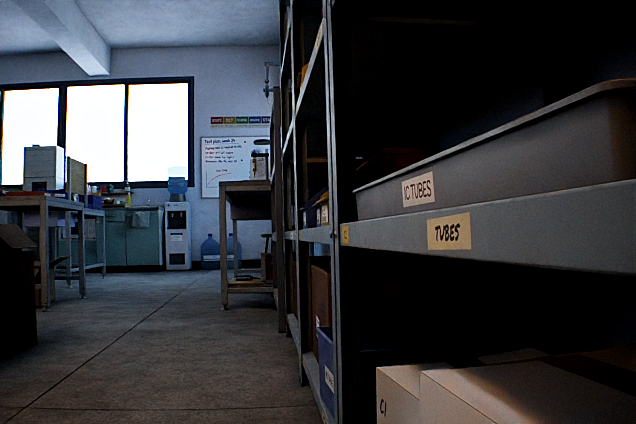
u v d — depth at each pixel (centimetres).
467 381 44.1
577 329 84.6
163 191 754.2
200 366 181.7
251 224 762.9
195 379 164.4
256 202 504.0
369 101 141.3
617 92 20.6
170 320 285.7
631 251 16.1
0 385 149.6
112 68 756.8
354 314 81.8
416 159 90.6
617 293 77.1
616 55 75.4
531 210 22.9
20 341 201.2
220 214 328.4
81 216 392.6
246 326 264.4
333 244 83.8
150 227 694.5
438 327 117.0
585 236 18.8
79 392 146.9
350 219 82.5
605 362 46.4
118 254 688.7
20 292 204.2
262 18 676.5
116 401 139.7
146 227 690.2
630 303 73.8
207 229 756.9
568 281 85.3
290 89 251.0
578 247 19.2
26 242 207.5
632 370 42.7
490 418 34.4
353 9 81.4
